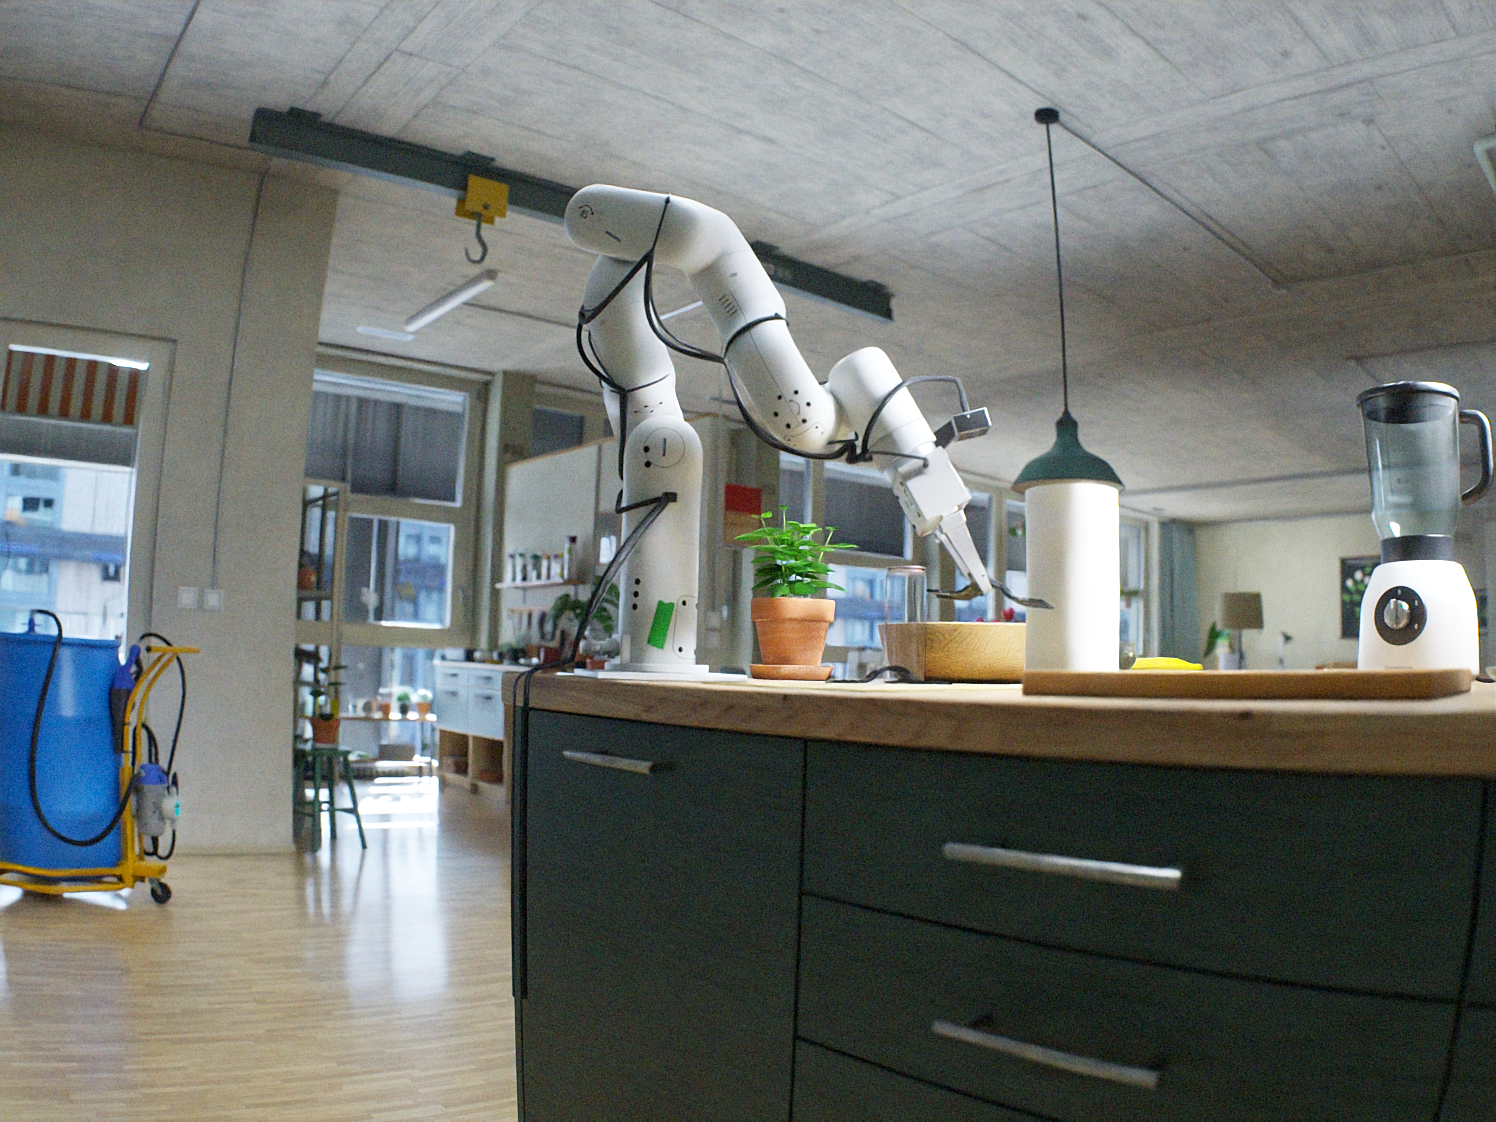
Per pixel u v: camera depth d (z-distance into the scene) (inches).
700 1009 41.57
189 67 132.01
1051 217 190.08
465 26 129.99
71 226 149.21
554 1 125.05
